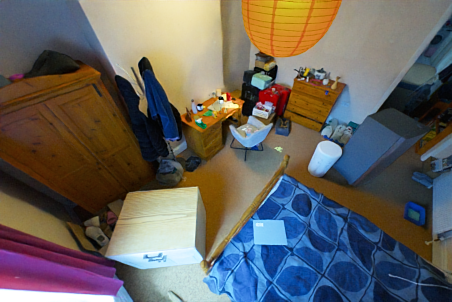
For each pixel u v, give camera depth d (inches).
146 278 77.54
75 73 57.86
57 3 60.40
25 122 54.18
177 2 77.77
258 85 138.58
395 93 191.79
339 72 126.25
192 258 72.61
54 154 63.97
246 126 120.77
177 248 58.48
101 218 81.23
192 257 71.06
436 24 87.02
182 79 99.78
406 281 59.79
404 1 89.39
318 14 33.37
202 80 112.38
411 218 94.19
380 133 84.77
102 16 60.68
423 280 57.72
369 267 62.57
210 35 100.39
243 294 57.94
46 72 56.07
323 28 36.59
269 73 143.83
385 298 57.08
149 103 71.68
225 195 105.56
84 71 59.43
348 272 61.89
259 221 73.13
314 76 129.09
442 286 55.01
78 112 63.57
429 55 267.38
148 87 68.10
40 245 40.28
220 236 89.77
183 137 124.44
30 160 59.37
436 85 182.42
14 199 61.32
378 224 94.89
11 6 53.72
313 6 32.10
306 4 31.74
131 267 80.25
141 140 80.56
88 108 65.42
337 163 114.88
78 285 45.93
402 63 103.21
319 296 56.13
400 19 93.74
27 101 52.16
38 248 38.57
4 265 31.56
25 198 67.82
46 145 60.88
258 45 42.05
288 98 147.01
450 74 149.10
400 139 77.82
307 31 35.52
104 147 77.24
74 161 70.39
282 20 34.02
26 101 51.98
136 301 72.28
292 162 123.66
